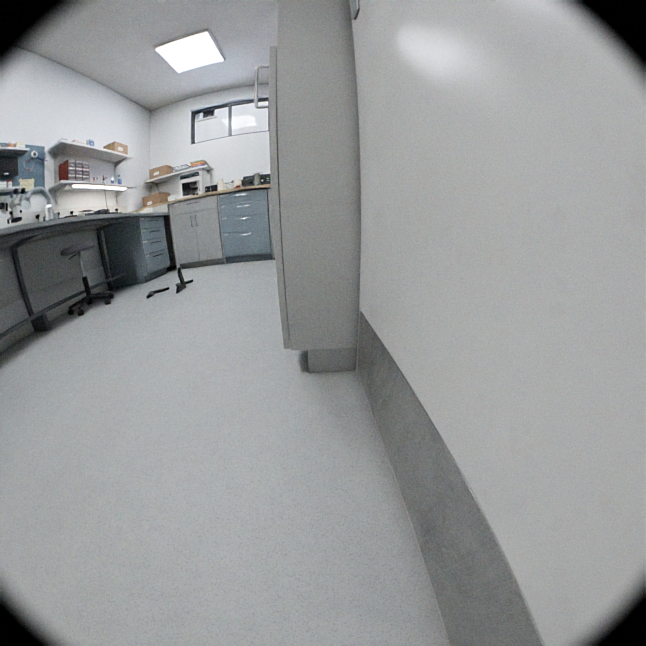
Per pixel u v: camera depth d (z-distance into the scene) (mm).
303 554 246
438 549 183
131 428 443
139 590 143
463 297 182
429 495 228
